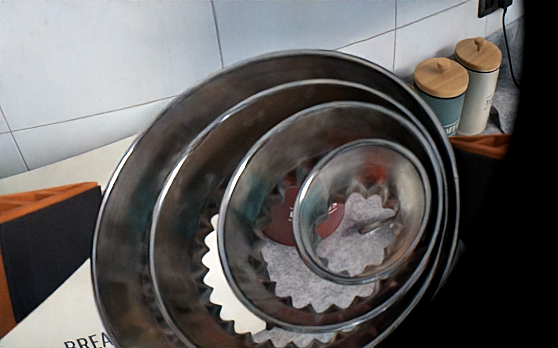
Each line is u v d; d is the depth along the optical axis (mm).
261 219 98
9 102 540
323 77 98
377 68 78
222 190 113
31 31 503
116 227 104
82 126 549
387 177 73
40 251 76
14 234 70
